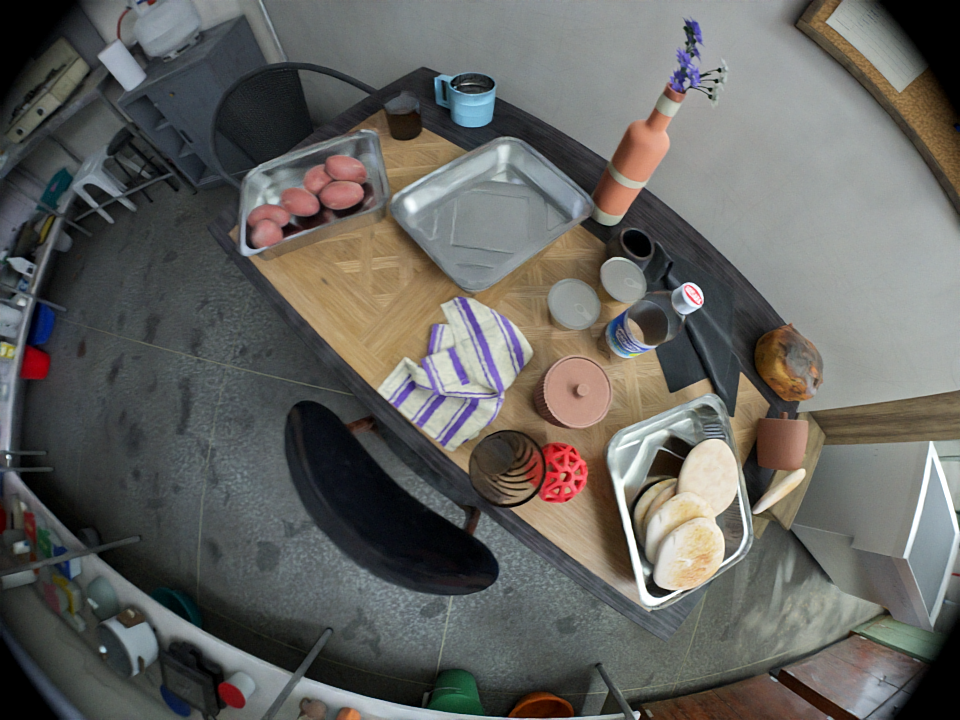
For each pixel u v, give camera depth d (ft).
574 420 1.300
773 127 1.083
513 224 1.842
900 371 1.207
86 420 3.600
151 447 3.625
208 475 3.616
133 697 1.639
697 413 1.637
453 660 3.255
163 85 2.288
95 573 2.185
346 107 3.850
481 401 1.544
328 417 1.661
